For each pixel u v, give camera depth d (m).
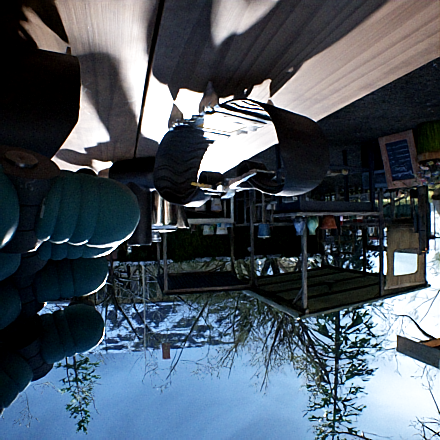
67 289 0.080
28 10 0.137
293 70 0.217
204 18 0.156
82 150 0.426
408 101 2.166
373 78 0.223
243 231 8.711
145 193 0.493
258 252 8.642
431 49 0.175
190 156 0.328
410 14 0.144
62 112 0.117
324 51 0.189
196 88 0.247
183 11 0.149
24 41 0.162
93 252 0.072
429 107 2.251
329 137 3.224
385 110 2.382
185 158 0.327
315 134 0.214
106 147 0.418
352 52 0.188
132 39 0.173
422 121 2.589
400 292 5.449
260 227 6.652
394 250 6.366
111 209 0.053
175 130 0.279
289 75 0.225
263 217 6.478
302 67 0.212
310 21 0.158
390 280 6.451
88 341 0.086
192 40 0.177
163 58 0.197
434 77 1.753
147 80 0.240
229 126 0.273
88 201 0.050
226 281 7.462
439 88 1.900
